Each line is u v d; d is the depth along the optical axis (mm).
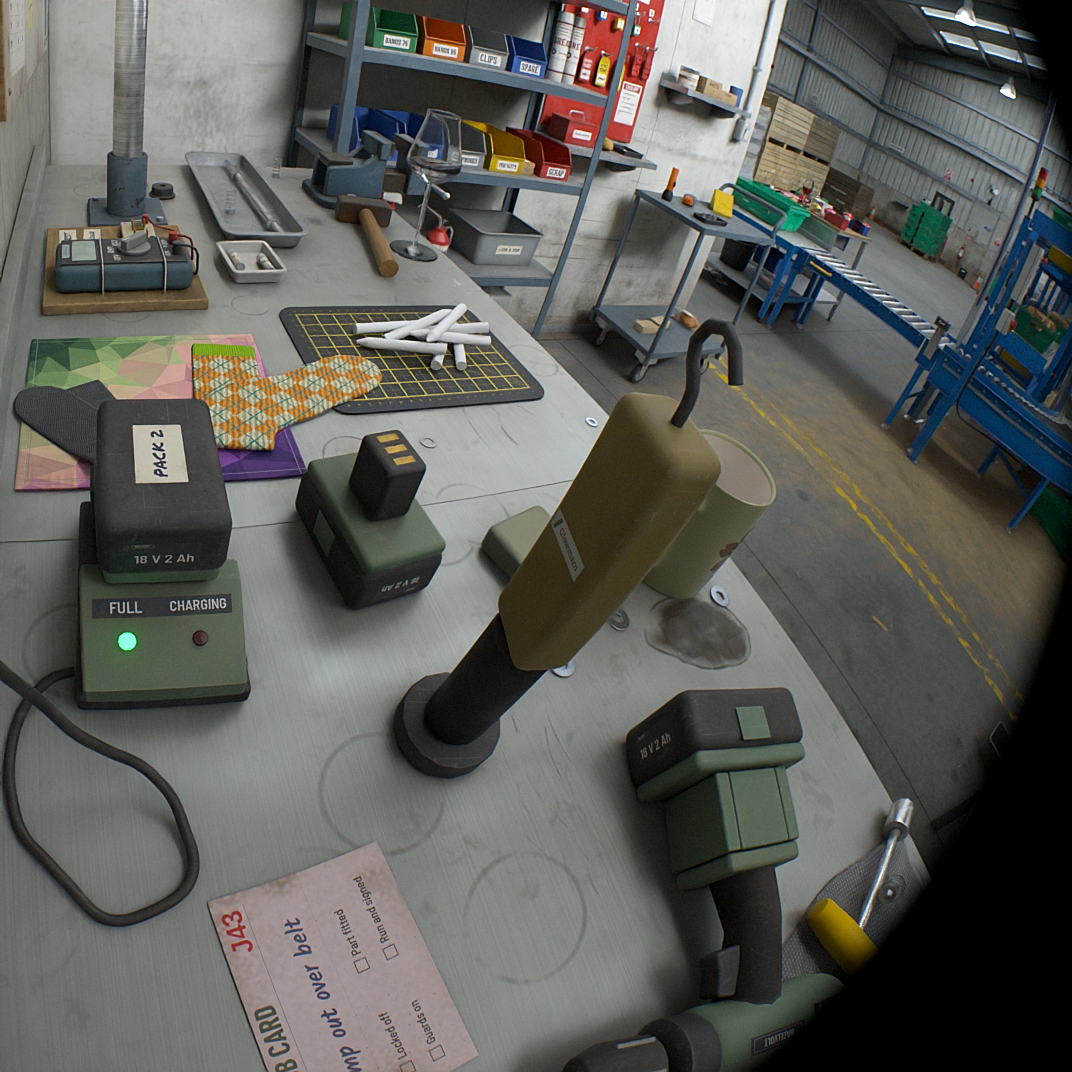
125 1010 196
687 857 212
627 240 2394
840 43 8328
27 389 606
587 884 232
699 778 233
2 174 748
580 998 173
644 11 1751
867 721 866
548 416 623
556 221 2284
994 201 6244
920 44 7438
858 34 8155
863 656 1044
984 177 6439
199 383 629
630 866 234
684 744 245
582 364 2416
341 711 351
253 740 334
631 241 2401
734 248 3340
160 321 743
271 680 370
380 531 410
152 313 758
